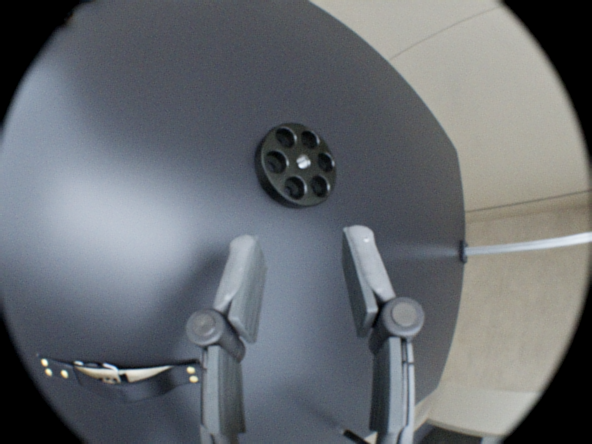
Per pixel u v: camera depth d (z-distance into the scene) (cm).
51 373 5.2
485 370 92.5
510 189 83.8
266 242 17.8
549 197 67.3
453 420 172.6
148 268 12.7
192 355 13.3
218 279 15.4
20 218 6.2
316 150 19.7
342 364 20.8
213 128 16.3
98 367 8.4
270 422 15.3
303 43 23.7
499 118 47.7
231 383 5.4
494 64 29.7
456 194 49.5
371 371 23.4
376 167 27.2
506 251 35.2
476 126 58.6
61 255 8.8
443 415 196.3
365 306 6.3
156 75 13.5
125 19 10.5
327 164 21.4
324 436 18.3
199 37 15.8
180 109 14.8
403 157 32.2
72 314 8.5
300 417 17.1
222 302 7.0
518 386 53.8
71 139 9.5
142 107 13.0
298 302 18.7
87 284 9.8
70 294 8.8
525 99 31.5
